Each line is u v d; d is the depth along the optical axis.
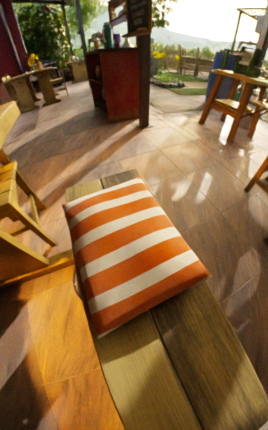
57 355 0.525
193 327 0.274
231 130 1.509
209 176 1.216
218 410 0.166
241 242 0.849
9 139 1.892
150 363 0.236
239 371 0.208
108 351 0.251
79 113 2.270
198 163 1.326
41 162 1.419
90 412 0.382
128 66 1.431
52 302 0.673
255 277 0.714
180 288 0.288
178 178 1.202
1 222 0.976
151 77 4.165
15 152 1.610
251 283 0.697
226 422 0.148
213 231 0.904
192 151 1.450
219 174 1.233
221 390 0.191
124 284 0.278
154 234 0.328
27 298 0.675
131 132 1.719
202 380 0.208
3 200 0.509
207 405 0.176
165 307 0.303
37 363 0.492
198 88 3.521
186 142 1.560
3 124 0.220
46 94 2.695
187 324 0.279
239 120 1.396
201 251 0.829
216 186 1.143
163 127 1.797
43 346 0.543
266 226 0.907
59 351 0.536
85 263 0.305
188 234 0.899
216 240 0.866
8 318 0.602
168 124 1.857
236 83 1.466
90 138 1.665
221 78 1.354
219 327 0.268
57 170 1.317
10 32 2.828
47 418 0.343
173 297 0.315
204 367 0.223
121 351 0.251
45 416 0.347
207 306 0.298
